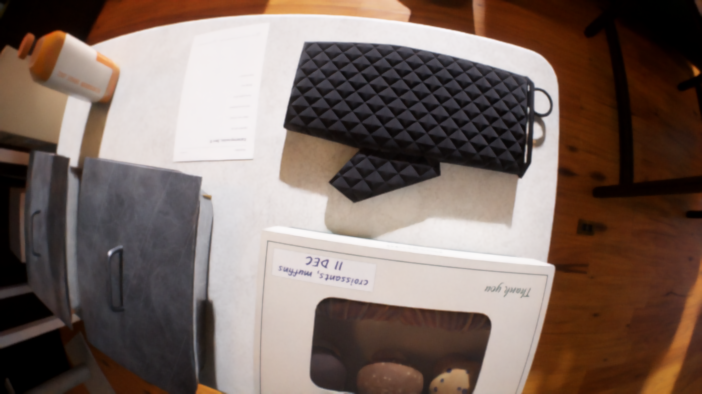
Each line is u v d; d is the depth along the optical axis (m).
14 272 0.666
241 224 0.349
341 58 0.326
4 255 0.585
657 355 1.064
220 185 0.351
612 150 1.096
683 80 1.112
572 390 1.064
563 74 1.106
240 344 0.345
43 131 0.298
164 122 0.353
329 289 0.256
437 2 1.114
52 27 0.706
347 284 0.256
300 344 0.254
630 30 1.118
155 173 0.282
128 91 0.355
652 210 1.088
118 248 0.272
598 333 1.073
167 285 0.279
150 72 0.356
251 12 1.114
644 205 1.089
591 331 1.073
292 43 0.356
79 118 0.355
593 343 1.071
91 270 0.279
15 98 0.188
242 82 0.354
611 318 1.074
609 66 1.109
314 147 0.352
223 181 0.351
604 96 1.104
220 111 0.353
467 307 0.255
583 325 1.074
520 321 0.255
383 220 0.350
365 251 0.257
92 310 0.277
